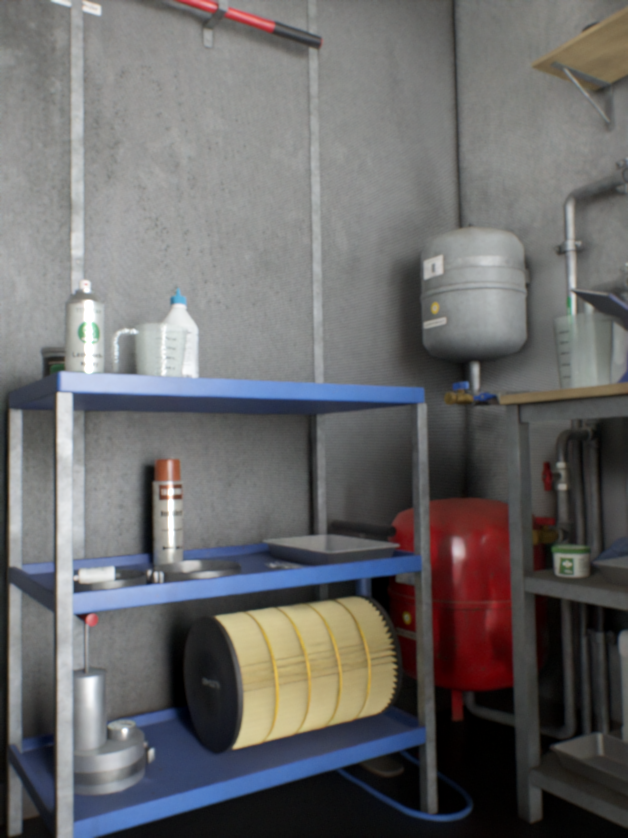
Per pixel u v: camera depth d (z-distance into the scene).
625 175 1.787
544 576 1.545
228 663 1.458
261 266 1.961
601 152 1.912
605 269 1.898
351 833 1.496
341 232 2.104
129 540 1.735
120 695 1.705
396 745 1.532
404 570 1.566
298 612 1.621
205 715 1.547
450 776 1.753
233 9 1.862
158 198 1.817
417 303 2.240
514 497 1.569
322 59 2.101
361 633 1.612
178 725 1.672
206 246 1.879
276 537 1.942
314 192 2.059
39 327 1.652
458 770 1.785
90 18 1.750
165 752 1.519
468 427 2.308
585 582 1.465
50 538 1.641
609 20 1.618
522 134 2.137
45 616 1.627
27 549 1.614
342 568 1.484
